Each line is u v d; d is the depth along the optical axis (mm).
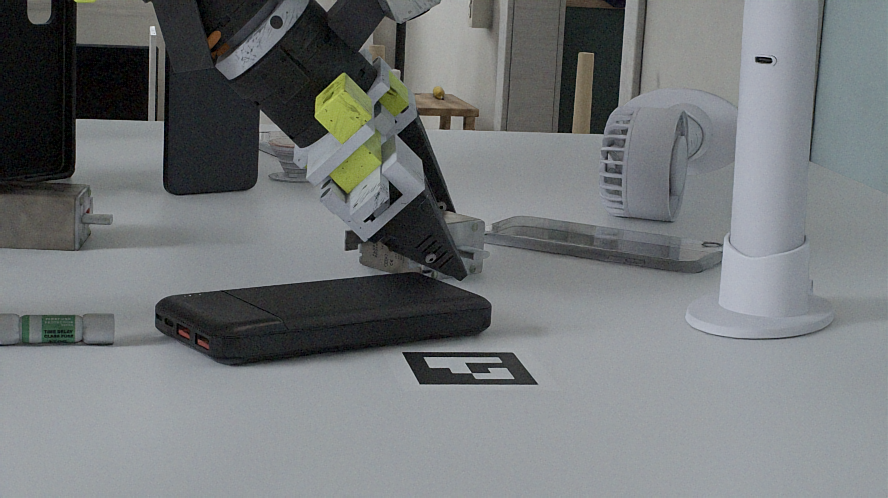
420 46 5783
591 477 594
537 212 1097
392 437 626
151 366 701
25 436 605
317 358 726
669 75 3131
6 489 552
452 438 628
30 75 1100
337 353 736
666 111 1072
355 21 861
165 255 912
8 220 904
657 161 1052
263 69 833
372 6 860
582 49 4567
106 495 551
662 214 1070
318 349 725
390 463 597
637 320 823
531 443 627
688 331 807
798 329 807
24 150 1106
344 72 854
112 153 1243
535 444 626
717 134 1267
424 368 719
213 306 731
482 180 1210
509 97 4436
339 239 978
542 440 632
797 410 687
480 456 610
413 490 571
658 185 1054
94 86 5806
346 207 818
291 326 716
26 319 718
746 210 818
